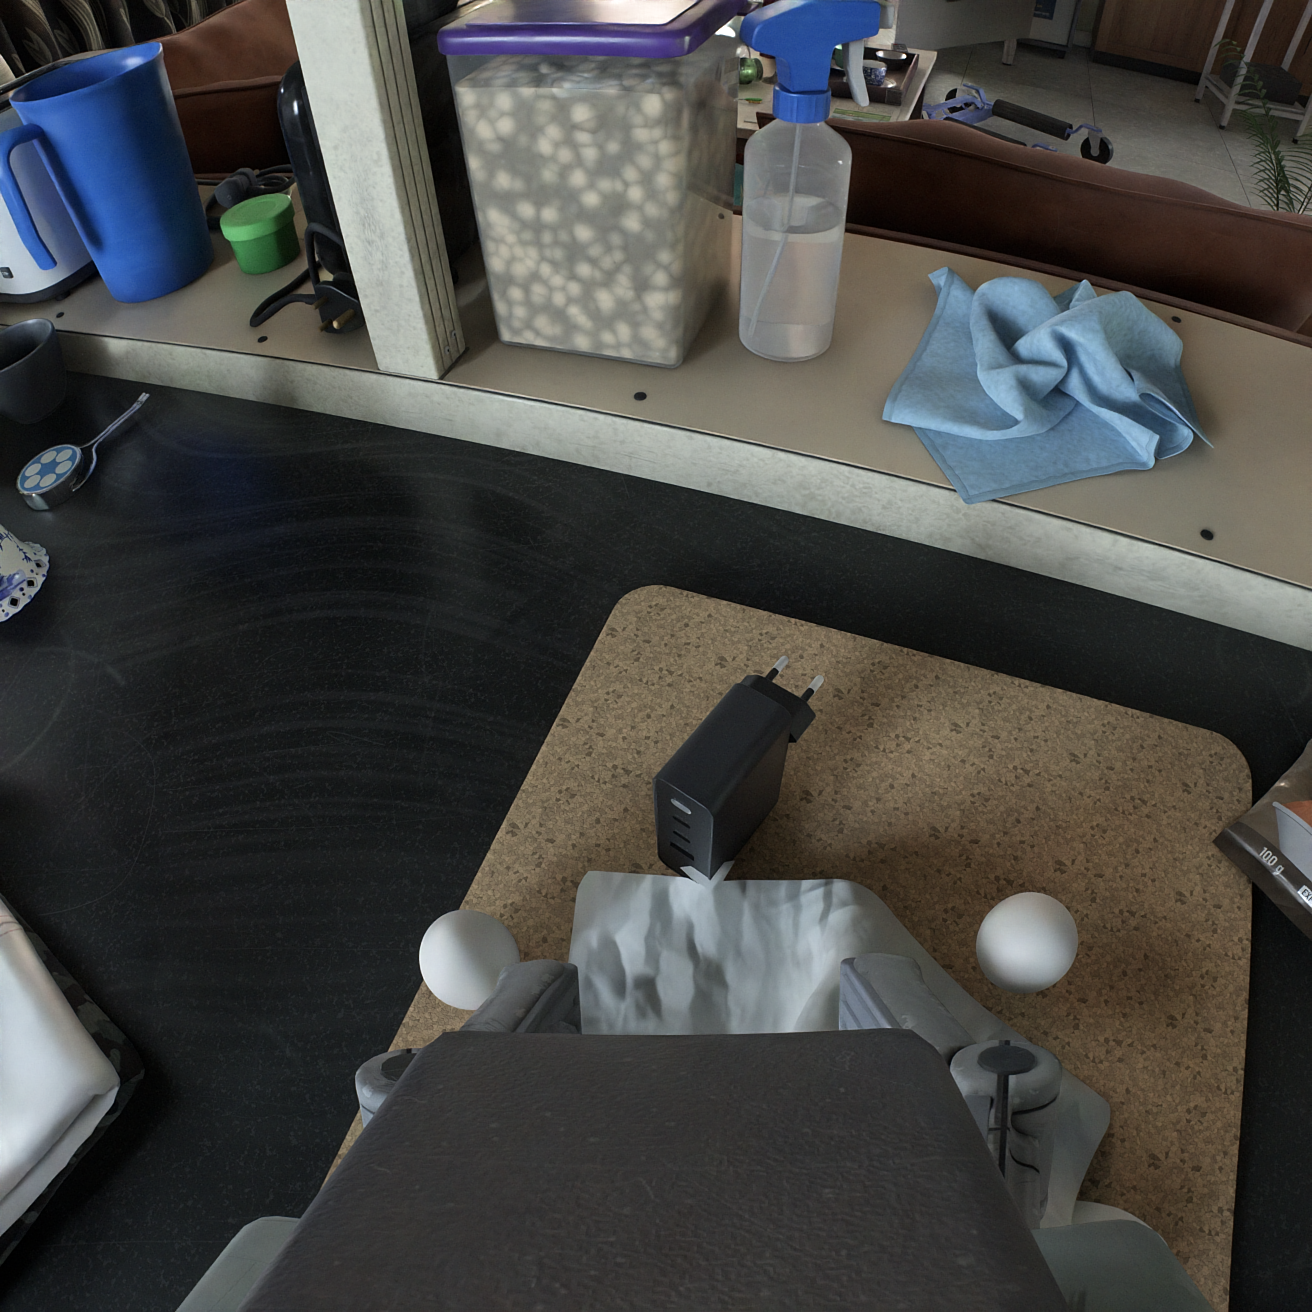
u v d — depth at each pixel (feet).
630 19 1.346
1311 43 10.865
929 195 2.784
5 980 1.109
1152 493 1.621
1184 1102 1.065
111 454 2.079
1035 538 1.649
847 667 1.567
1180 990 1.169
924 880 1.312
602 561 1.764
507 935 1.167
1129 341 1.845
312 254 1.903
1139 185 2.649
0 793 1.453
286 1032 1.198
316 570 1.779
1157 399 1.728
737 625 1.633
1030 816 1.369
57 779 1.473
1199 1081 1.081
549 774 1.452
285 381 2.074
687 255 1.721
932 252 2.221
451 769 1.480
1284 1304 0.900
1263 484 1.639
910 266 2.169
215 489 1.960
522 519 1.847
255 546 1.832
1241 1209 0.977
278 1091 1.142
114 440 2.117
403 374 1.923
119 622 1.712
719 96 1.624
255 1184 1.055
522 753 1.496
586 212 1.634
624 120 1.453
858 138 2.807
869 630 1.636
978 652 1.597
